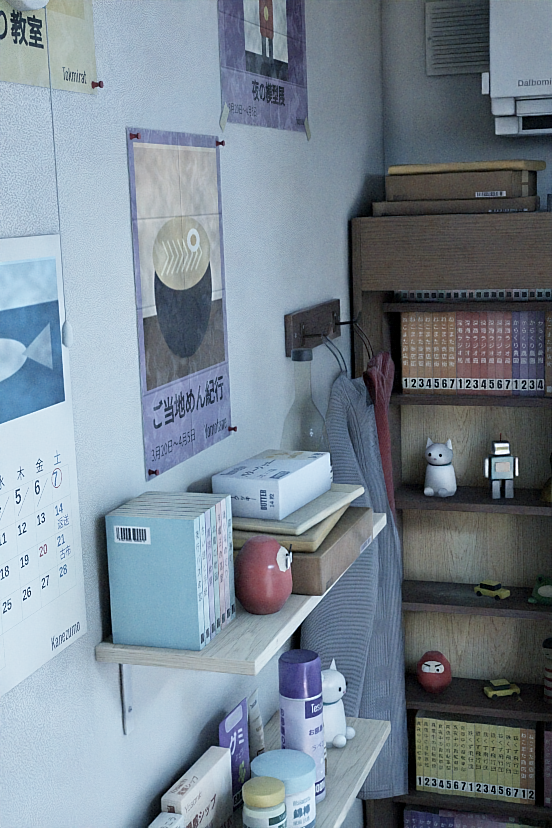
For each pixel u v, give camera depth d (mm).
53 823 1271
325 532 1548
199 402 1633
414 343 2548
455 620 2757
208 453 1674
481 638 2745
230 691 1777
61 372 1261
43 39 1216
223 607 1391
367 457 2018
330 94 2220
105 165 1356
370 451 2016
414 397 2537
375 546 1999
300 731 1651
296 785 1566
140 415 1458
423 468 2718
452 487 2604
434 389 2551
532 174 2406
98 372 1350
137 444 1452
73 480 1291
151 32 1467
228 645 1340
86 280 1318
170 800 1475
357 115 2408
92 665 1350
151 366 1481
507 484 2566
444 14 2534
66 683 1293
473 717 2685
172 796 1482
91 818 1355
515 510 2512
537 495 2586
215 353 1686
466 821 2701
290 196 2004
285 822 1525
